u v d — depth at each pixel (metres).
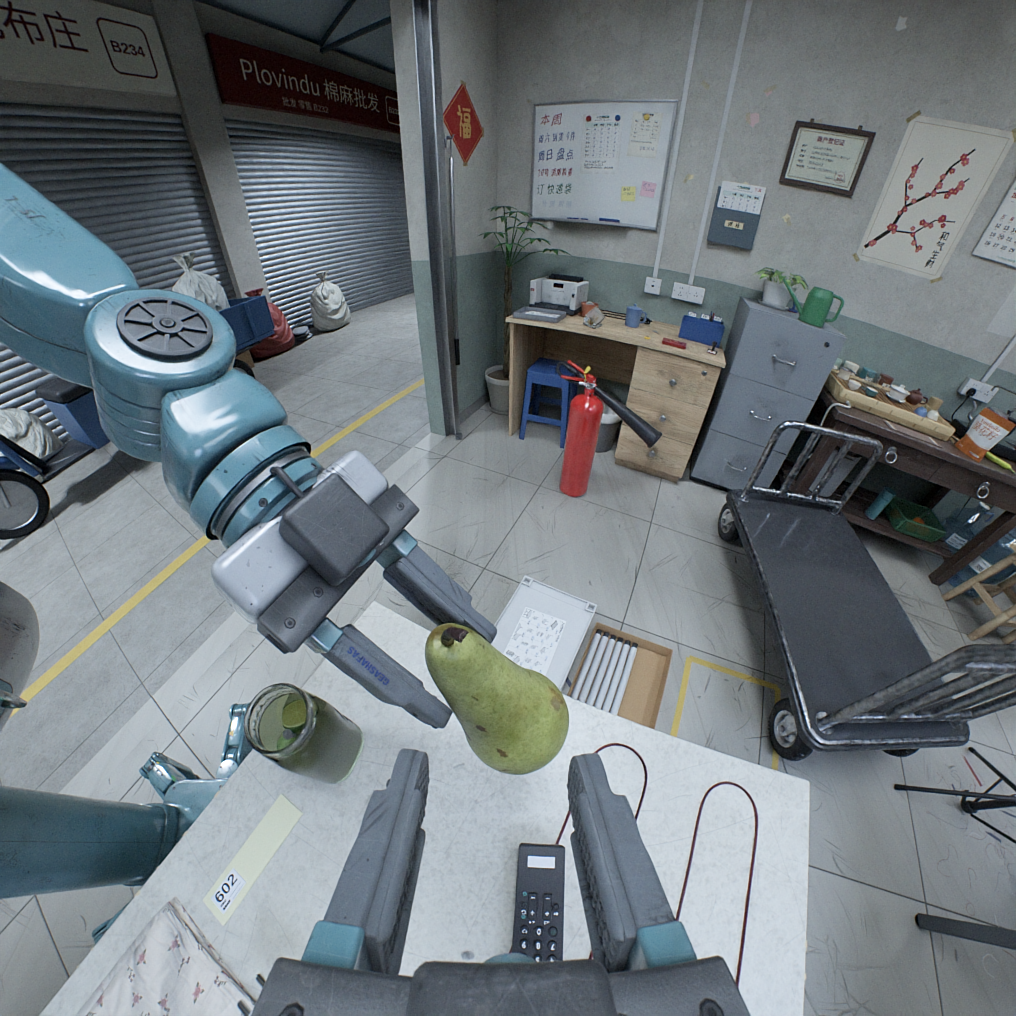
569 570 1.477
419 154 1.164
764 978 0.180
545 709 0.183
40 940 0.424
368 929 0.055
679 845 0.272
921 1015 0.374
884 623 0.911
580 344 2.100
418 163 1.193
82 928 0.466
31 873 0.268
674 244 1.522
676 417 1.638
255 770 0.311
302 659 1.140
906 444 1.085
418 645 0.449
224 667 1.078
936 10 0.543
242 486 0.129
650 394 1.630
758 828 0.274
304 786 0.307
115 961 0.163
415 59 0.906
